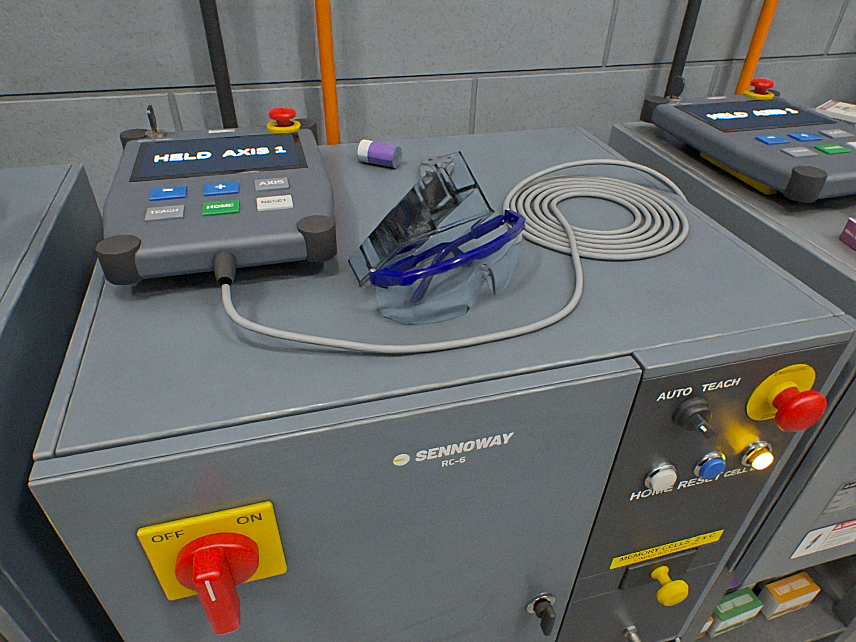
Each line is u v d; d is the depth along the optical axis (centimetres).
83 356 41.6
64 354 54.8
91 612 52.3
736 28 89.5
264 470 37.5
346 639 53.5
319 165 58.5
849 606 107.8
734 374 45.3
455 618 56.9
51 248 55.6
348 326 45.0
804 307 48.5
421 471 41.9
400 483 42.1
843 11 92.8
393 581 49.7
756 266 53.6
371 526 44.2
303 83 77.3
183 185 53.8
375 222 58.7
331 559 45.3
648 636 74.3
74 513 35.2
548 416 42.1
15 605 40.0
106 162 76.5
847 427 55.6
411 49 78.4
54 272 55.4
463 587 53.7
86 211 67.5
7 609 39.0
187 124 76.4
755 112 75.1
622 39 85.6
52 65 68.7
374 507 42.9
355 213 60.2
